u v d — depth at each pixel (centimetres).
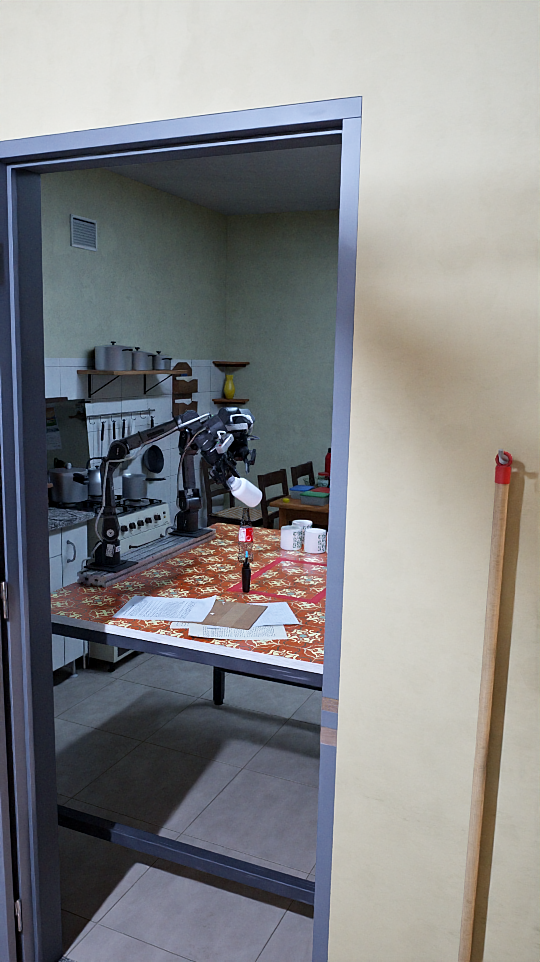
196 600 243.2
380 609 141.1
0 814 183.4
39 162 162.8
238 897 236.6
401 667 141.0
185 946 215.9
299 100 133.7
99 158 156.7
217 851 258.7
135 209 489.1
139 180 485.2
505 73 119.4
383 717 143.9
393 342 133.0
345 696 146.6
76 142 153.8
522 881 137.2
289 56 133.3
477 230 124.6
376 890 149.9
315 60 131.5
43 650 192.7
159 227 516.0
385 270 131.7
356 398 137.2
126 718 352.6
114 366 448.0
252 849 260.2
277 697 378.5
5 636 181.6
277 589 258.3
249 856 256.5
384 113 128.0
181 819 276.3
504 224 122.7
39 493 186.3
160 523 423.9
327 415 590.6
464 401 129.4
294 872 248.9
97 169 450.6
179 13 140.6
